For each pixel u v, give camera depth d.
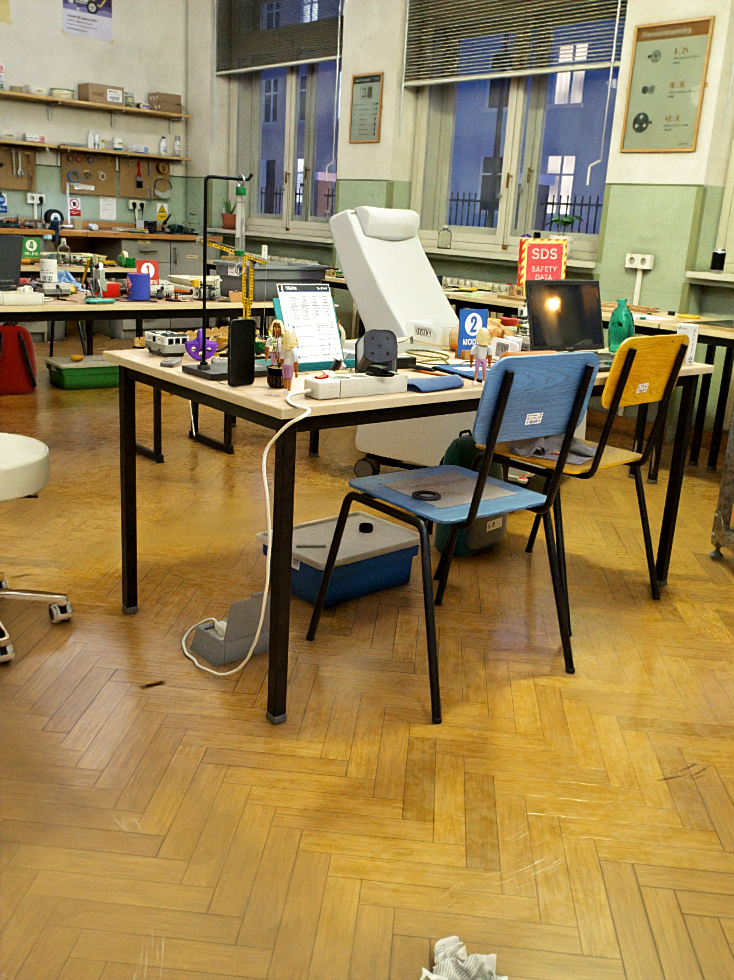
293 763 1.940
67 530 3.224
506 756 2.013
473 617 2.714
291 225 7.743
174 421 4.951
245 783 1.862
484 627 2.651
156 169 8.289
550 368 2.051
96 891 1.546
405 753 2.001
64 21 7.508
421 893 1.587
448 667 2.400
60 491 3.649
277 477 1.938
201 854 1.650
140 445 4.272
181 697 2.173
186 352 2.412
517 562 3.180
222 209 8.385
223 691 2.212
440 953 1.435
